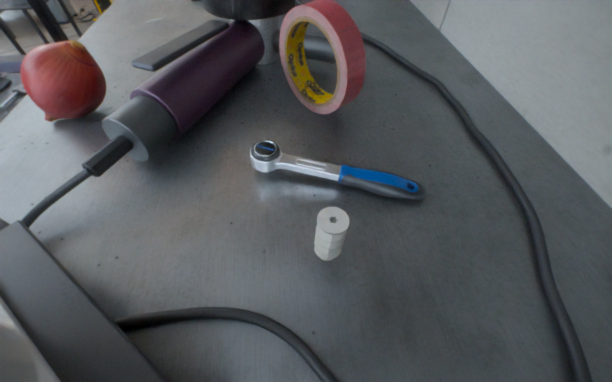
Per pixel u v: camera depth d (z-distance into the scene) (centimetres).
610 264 20.3
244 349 17.2
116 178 26.4
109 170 27.0
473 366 16.5
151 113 25.0
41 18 166.2
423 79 36.6
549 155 27.4
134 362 12.8
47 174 26.8
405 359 16.8
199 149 28.7
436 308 18.6
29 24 283.8
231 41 32.3
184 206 24.2
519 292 19.2
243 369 16.6
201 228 22.8
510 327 17.8
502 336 17.5
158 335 17.8
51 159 28.1
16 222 17.7
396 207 23.8
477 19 37.1
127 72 38.9
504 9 32.7
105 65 40.2
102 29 48.3
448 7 43.1
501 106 32.6
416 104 33.1
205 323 18.2
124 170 27.0
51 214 23.9
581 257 20.7
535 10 28.8
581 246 21.3
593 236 21.8
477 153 27.8
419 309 18.6
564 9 26.0
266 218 23.3
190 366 16.7
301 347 16.6
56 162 27.9
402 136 29.5
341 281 19.8
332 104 29.1
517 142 28.7
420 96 34.1
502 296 19.0
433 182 25.5
